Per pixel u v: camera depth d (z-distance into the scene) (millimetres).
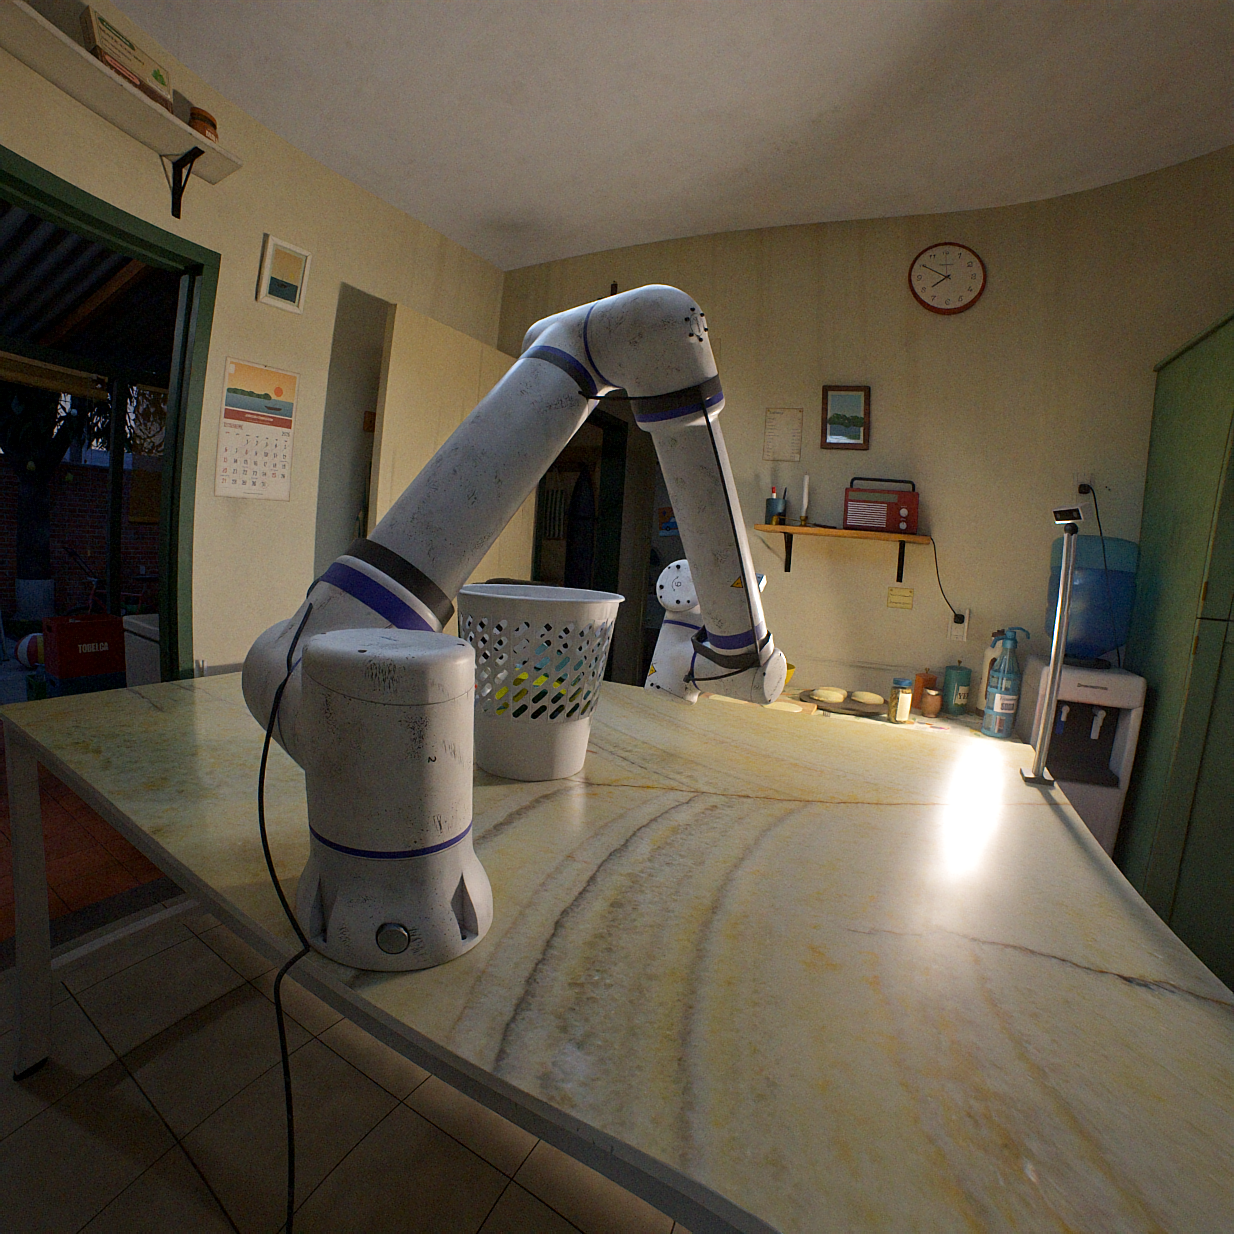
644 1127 332
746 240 2235
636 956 530
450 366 2249
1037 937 532
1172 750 1305
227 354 1678
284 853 645
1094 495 1642
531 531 2980
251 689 627
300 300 1852
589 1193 924
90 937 1427
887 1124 333
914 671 2056
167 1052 1121
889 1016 434
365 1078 1128
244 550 1850
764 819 865
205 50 1387
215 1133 974
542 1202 905
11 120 1192
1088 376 1690
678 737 1268
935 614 2011
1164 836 1310
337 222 1933
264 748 523
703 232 2300
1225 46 1286
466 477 713
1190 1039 417
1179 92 1368
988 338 1839
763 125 1563
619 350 765
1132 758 1423
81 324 2861
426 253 2349
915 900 622
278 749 984
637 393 793
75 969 1106
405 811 481
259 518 1887
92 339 3230
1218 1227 309
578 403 809
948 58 1272
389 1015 418
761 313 2237
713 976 501
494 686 942
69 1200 895
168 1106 1016
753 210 2073
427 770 489
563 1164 976
